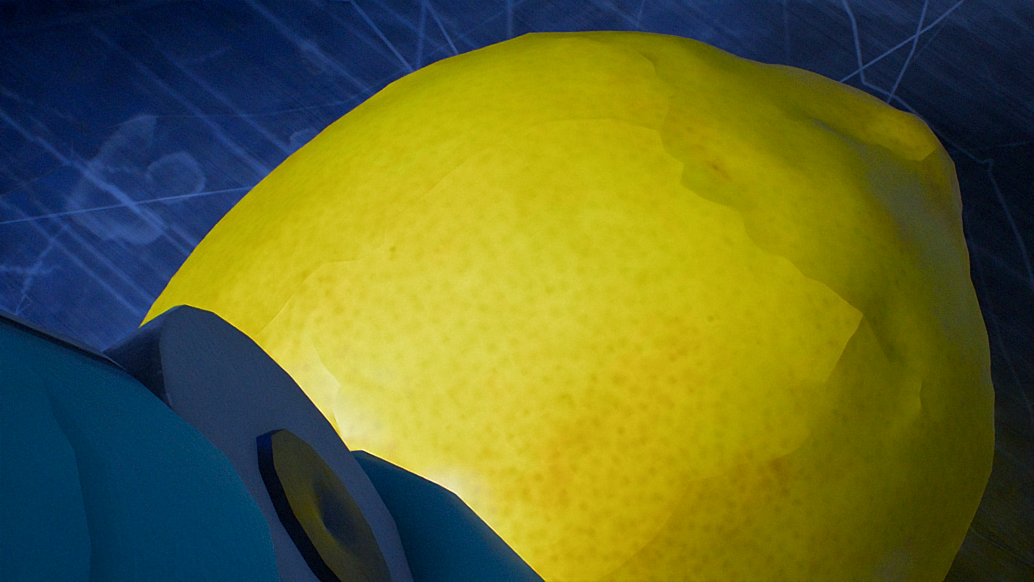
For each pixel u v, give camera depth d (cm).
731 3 22.5
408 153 16.5
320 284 16.1
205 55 23.3
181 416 9.0
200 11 23.5
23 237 22.8
